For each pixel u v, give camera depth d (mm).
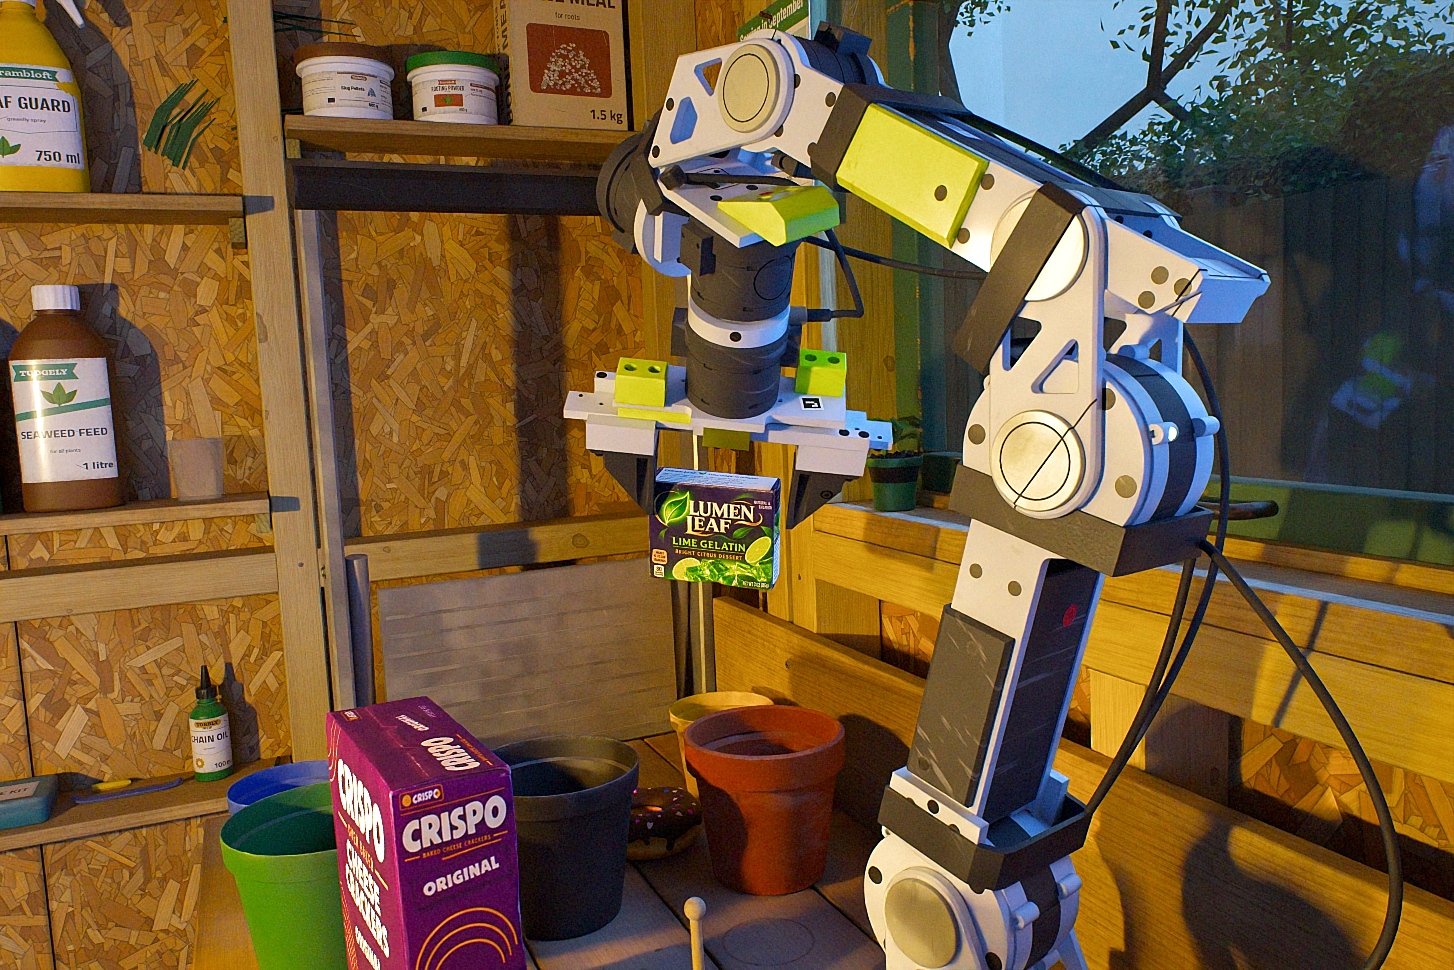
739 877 850
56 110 1145
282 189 1253
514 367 1451
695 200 581
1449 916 489
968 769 485
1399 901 391
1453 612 518
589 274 1482
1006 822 526
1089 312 419
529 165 1438
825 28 549
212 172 1289
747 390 633
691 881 877
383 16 1351
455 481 1432
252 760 1360
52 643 1262
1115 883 679
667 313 1403
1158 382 445
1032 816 535
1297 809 664
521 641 1176
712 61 556
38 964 1283
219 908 866
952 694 487
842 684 981
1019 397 445
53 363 1170
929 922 504
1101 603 699
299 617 1297
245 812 764
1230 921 599
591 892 794
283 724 1371
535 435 1470
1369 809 621
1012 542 462
